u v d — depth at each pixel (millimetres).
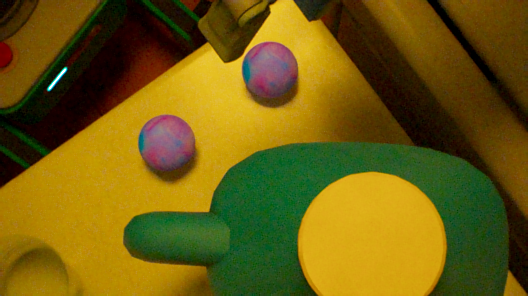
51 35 1082
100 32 1147
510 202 550
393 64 593
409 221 266
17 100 1077
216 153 541
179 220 336
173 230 334
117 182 541
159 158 510
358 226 266
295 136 540
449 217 298
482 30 536
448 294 300
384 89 674
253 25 349
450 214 299
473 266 309
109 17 1138
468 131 542
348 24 638
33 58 1080
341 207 267
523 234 574
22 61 1080
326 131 540
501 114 538
